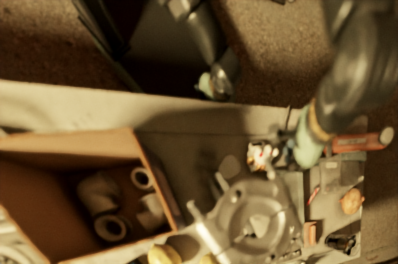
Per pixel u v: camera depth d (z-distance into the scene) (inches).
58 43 30.82
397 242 89.26
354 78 5.84
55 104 13.92
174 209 15.94
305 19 45.62
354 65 5.68
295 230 11.86
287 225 11.48
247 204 10.36
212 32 12.83
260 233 24.48
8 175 10.79
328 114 7.67
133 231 18.28
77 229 14.62
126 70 28.50
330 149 20.55
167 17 28.81
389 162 71.95
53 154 11.73
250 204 10.43
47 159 12.10
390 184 75.71
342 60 5.95
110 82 34.55
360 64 5.54
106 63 33.69
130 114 15.82
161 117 16.75
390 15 5.29
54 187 13.78
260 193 10.14
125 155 14.50
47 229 12.10
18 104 13.20
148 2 27.54
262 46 43.32
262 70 44.69
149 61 29.30
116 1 26.22
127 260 18.87
